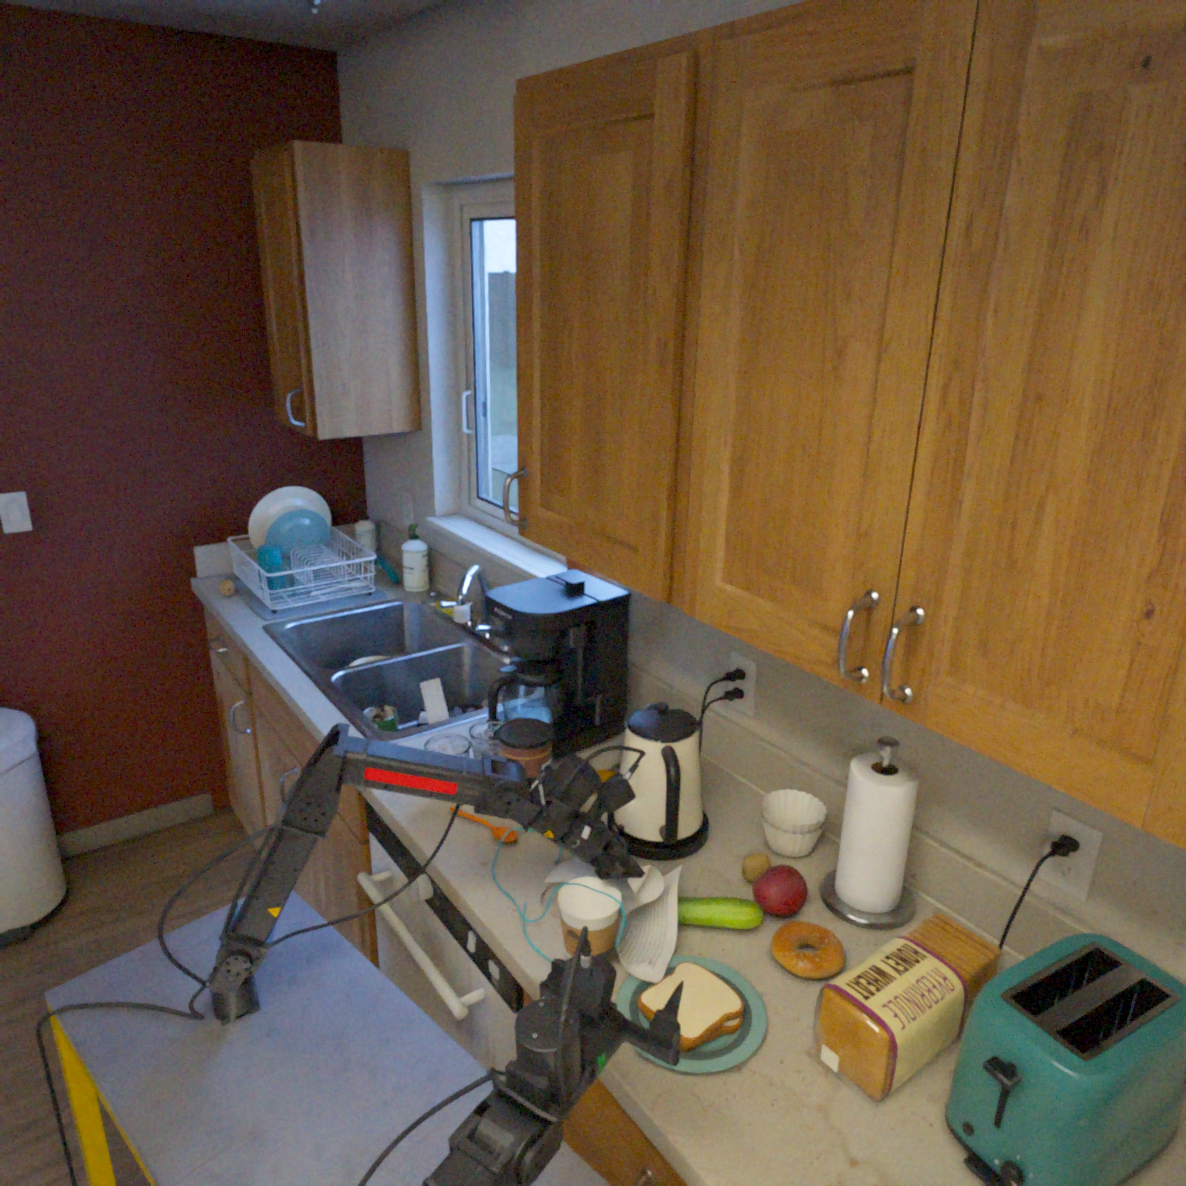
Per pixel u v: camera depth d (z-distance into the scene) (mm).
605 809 1293
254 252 2793
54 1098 1328
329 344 2519
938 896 1446
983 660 947
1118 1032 968
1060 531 854
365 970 1383
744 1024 1194
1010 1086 941
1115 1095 925
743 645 1746
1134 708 831
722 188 1123
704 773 1808
